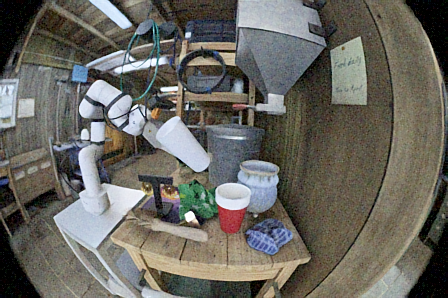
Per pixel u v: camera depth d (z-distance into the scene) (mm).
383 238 72
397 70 56
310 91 316
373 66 100
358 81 143
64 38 697
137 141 4151
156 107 422
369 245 92
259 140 552
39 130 816
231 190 354
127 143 3614
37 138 784
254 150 496
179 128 347
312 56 230
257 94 1060
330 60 208
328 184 239
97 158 447
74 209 350
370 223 107
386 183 95
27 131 544
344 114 196
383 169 105
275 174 364
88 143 1404
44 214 612
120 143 3312
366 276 65
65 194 1188
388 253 50
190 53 672
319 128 286
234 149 498
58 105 1173
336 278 123
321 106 273
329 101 240
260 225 301
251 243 275
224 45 787
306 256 219
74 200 1214
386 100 93
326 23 173
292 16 192
